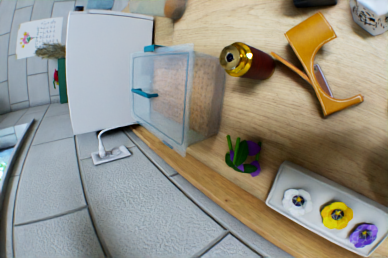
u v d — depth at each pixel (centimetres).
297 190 22.6
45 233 16.8
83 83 40.6
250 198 31.6
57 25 79.7
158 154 48.0
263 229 24.0
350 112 16.7
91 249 18.1
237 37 28.4
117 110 51.2
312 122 21.6
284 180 25.6
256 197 31.9
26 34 62.7
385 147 12.6
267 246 22.2
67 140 49.5
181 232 24.8
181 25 39.7
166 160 44.7
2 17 34.6
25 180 26.0
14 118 62.0
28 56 71.8
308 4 16.2
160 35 48.3
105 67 43.6
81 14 32.1
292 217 24.2
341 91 17.2
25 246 11.7
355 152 16.7
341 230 17.2
